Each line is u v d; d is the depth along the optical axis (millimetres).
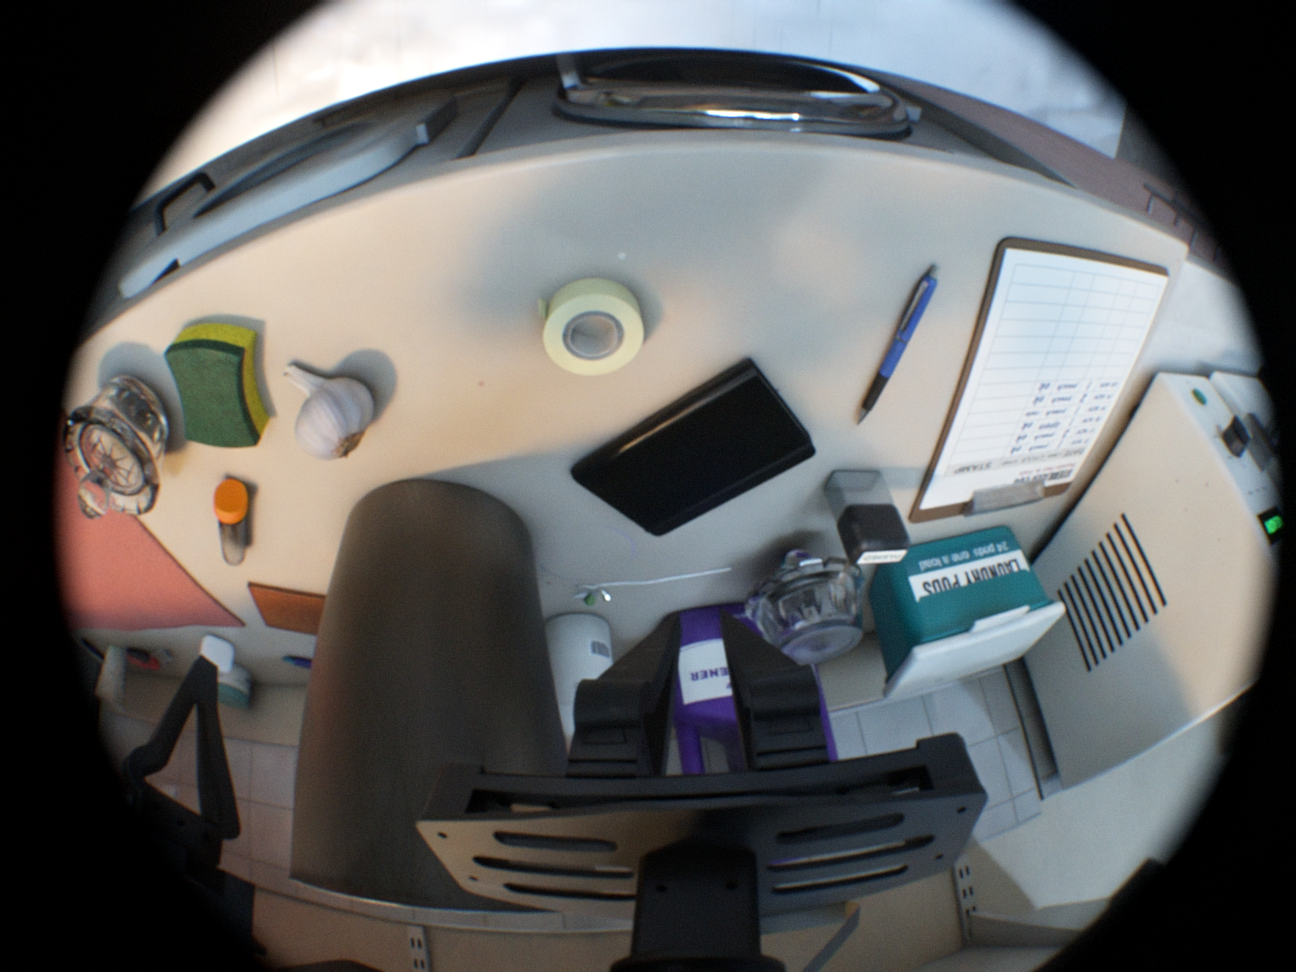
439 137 504
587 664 547
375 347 301
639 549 506
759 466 415
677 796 130
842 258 298
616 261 287
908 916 509
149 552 398
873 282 313
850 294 320
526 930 513
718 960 84
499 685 308
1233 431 302
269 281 244
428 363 319
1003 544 547
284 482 373
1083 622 539
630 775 138
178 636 553
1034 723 642
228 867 490
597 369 322
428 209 241
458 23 249
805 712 148
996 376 378
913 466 464
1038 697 630
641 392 365
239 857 507
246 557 439
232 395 269
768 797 112
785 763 134
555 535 474
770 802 111
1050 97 300
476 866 130
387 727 262
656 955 86
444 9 236
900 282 314
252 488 370
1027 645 546
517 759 280
